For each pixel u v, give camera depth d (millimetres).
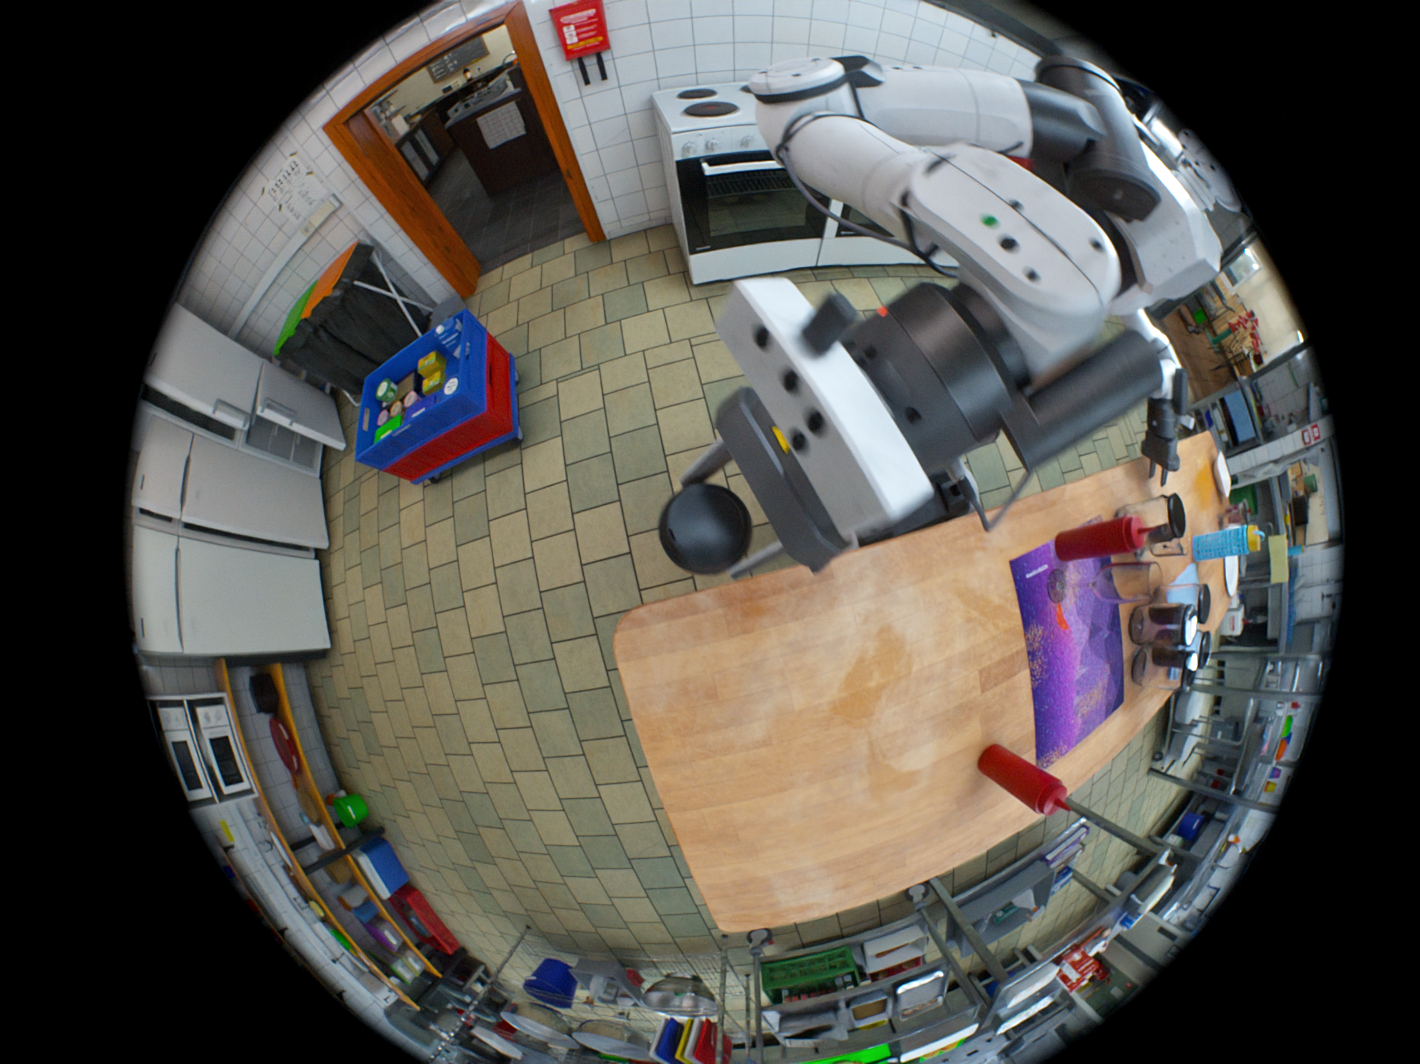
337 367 1181
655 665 489
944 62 492
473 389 1028
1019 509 510
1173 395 346
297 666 1240
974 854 426
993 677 475
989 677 476
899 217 134
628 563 1370
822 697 480
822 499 119
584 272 1574
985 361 123
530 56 382
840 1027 475
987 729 464
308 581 1231
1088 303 77
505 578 1369
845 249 1392
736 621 496
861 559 504
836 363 108
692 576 1363
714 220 1248
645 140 1036
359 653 1321
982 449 1413
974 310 125
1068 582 490
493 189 1708
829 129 141
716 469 270
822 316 97
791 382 107
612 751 1274
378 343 1230
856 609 495
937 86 104
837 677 483
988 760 432
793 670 486
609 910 1145
